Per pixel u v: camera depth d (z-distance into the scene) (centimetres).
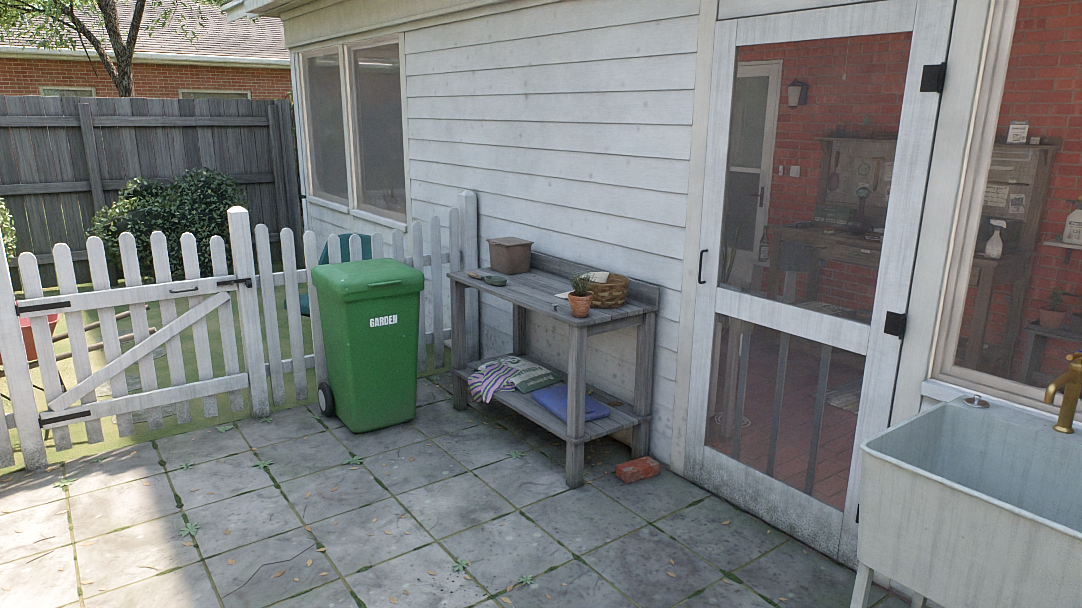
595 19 334.5
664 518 300.2
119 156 676.7
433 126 482.0
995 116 209.8
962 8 206.8
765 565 269.2
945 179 218.0
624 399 361.3
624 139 331.5
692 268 308.8
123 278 702.2
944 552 167.2
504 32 396.5
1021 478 193.3
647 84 313.7
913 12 217.3
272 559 270.4
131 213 631.9
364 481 328.0
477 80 427.6
